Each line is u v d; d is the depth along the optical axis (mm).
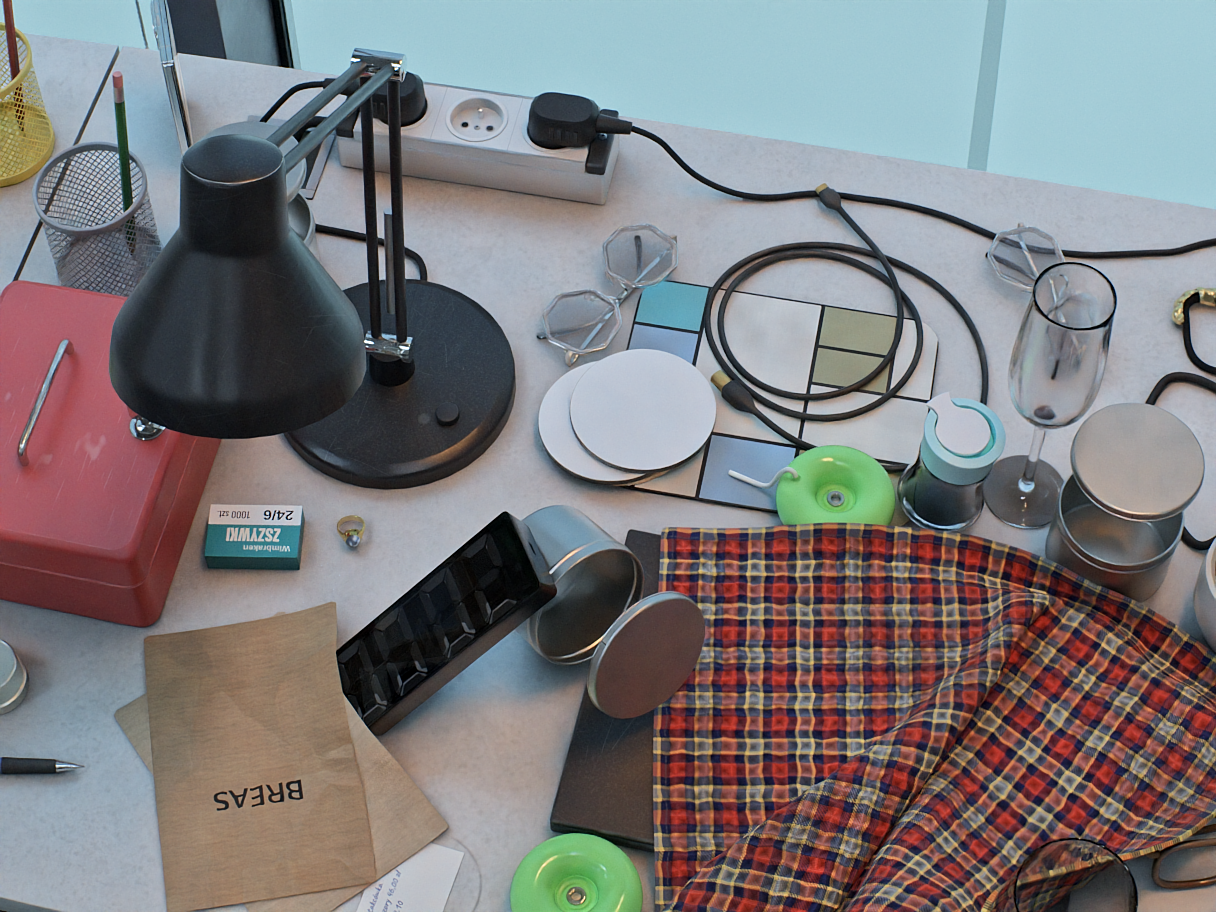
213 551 1472
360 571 1483
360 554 1491
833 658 1424
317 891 1346
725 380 1559
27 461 1418
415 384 1546
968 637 1432
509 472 1531
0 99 1732
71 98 1732
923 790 1357
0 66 1753
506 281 1627
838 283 1628
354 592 1474
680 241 1650
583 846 1338
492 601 1360
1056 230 1660
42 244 1645
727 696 1408
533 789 1392
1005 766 1379
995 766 1379
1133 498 1381
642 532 1482
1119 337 1602
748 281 1629
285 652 1440
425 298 1594
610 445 1520
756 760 1381
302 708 1414
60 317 1492
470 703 1427
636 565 1418
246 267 1110
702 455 1536
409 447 1519
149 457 1427
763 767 1378
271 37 2357
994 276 1634
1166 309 1617
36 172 1687
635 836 1354
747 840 1329
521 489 1523
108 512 1402
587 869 1336
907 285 1628
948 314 1613
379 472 1511
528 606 1354
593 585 1456
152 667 1435
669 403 1541
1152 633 1446
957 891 1293
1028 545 1499
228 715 1416
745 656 1425
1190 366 1587
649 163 1694
